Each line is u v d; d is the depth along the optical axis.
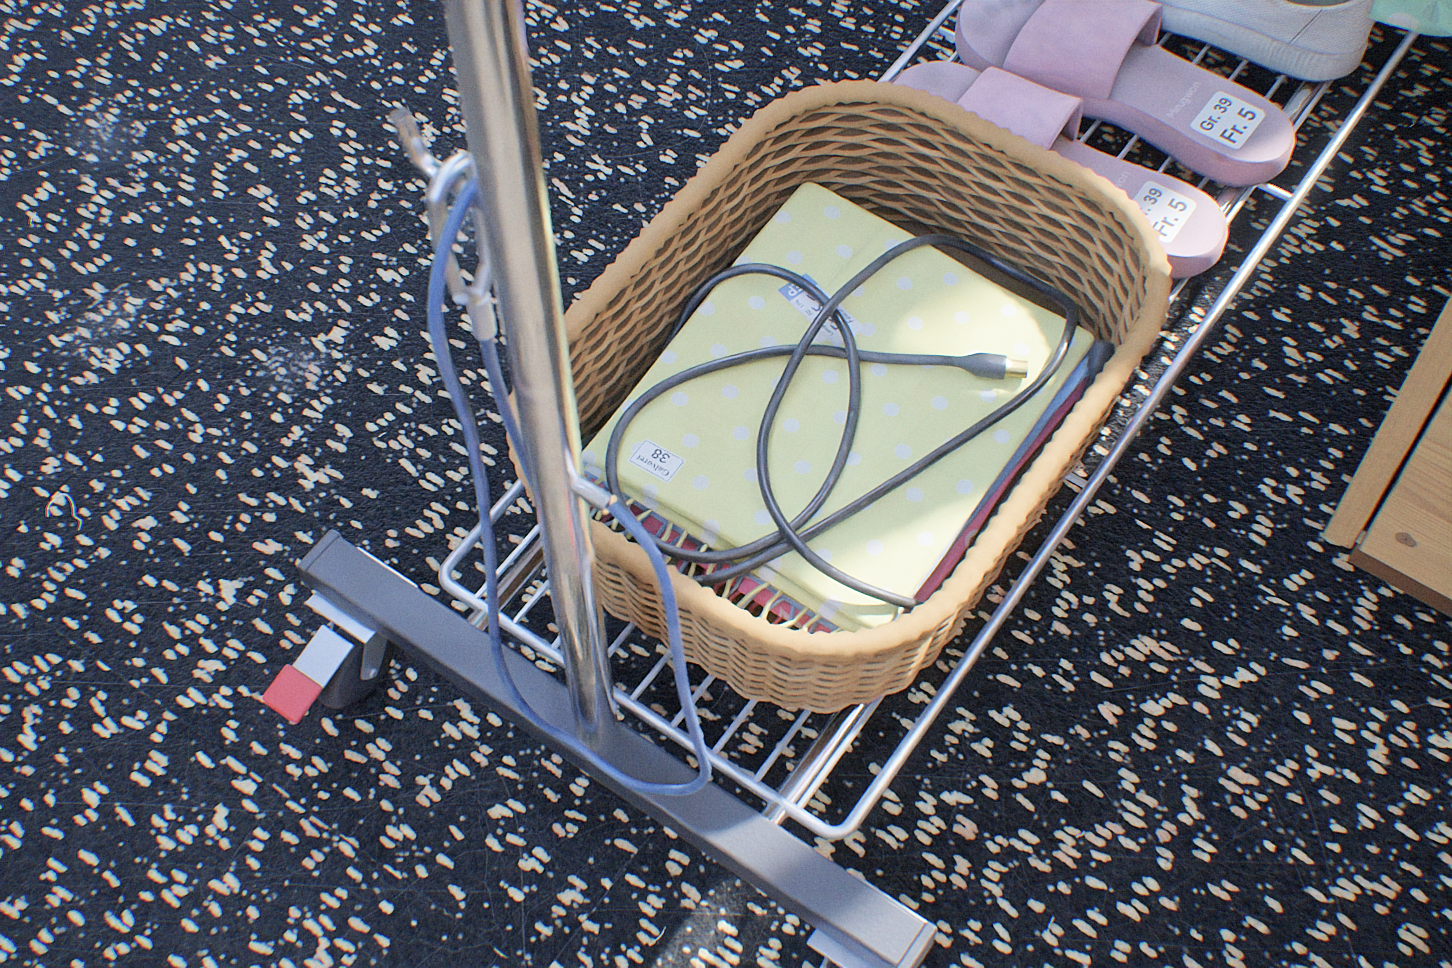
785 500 1.124
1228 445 1.345
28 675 1.254
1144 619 1.270
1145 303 1.126
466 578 1.292
